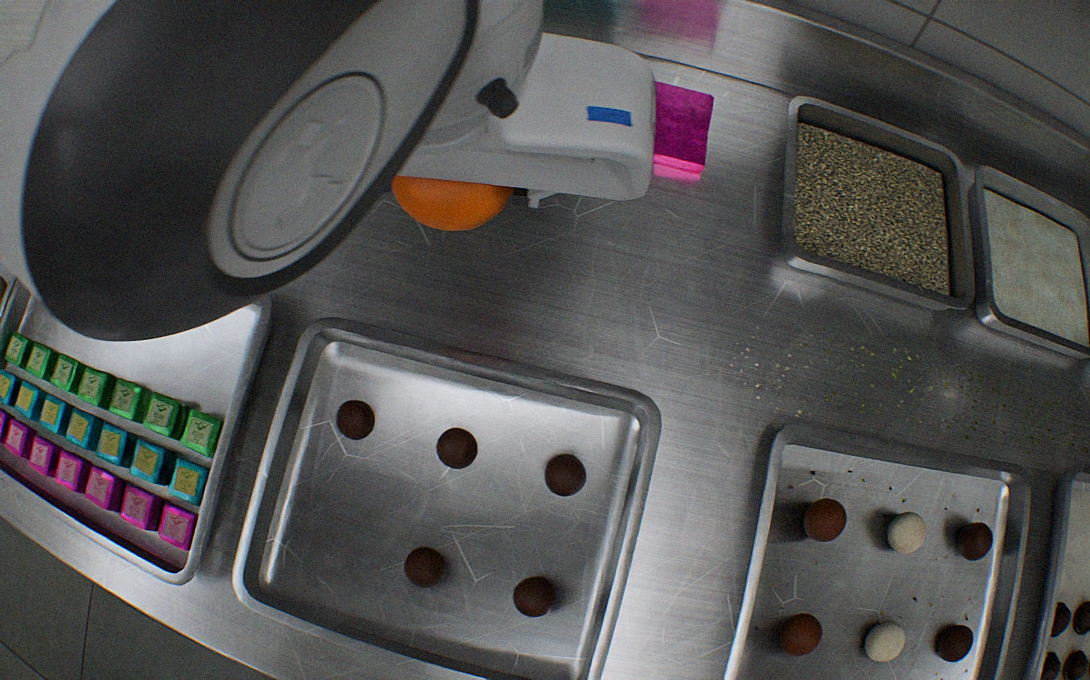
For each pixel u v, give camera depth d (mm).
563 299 481
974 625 388
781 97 549
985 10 381
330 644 397
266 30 72
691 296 483
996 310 444
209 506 398
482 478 435
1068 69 384
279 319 475
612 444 443
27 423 437
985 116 469
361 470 435
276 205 99
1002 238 489
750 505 432
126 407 427
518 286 484
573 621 403
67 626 1119
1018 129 462
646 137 251
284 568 410
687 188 514
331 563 413
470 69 180
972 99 459
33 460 409
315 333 440
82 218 69
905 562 410
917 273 478
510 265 490
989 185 505
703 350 469
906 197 498
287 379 429
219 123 73
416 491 431
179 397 450
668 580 415
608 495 431
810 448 436
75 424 421
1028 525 417
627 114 244
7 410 440
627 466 436
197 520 394
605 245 496
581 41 249
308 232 114
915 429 448
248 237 98
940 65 451
